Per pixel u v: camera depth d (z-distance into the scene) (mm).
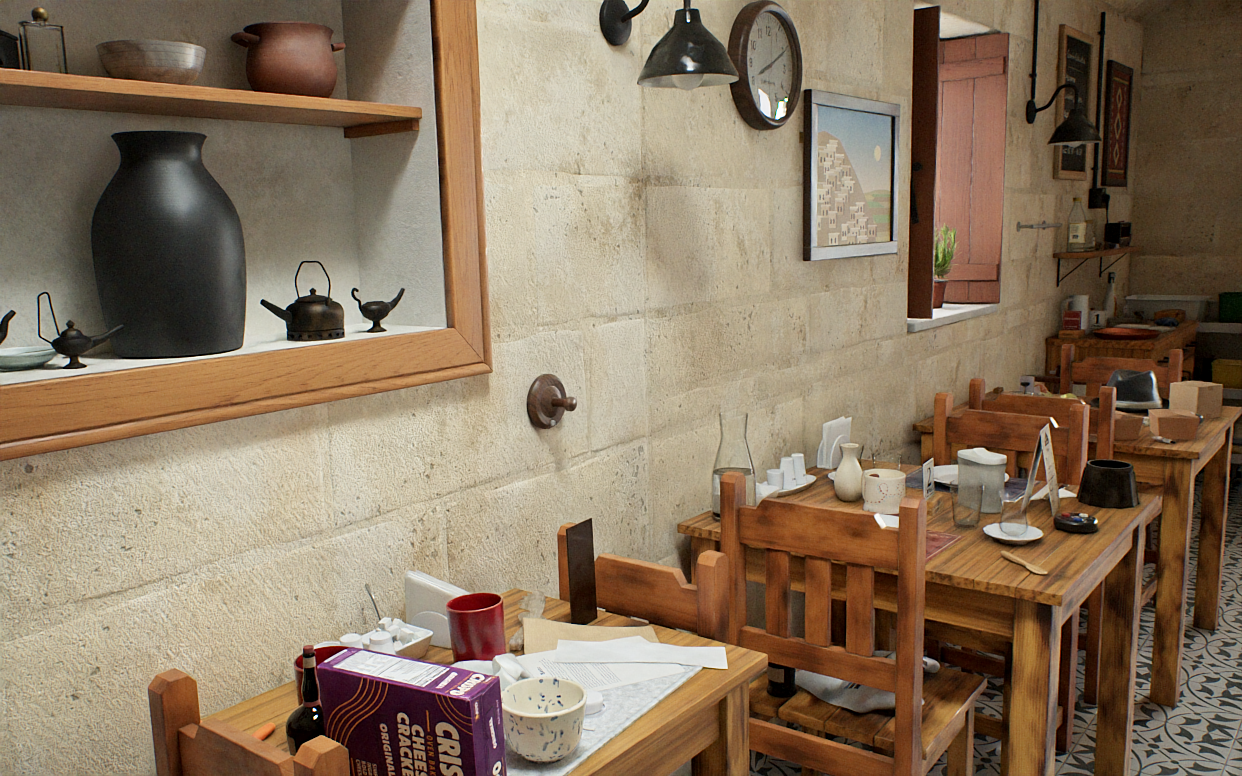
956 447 3266
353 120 1691
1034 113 4020
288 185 1725
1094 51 4707
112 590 1319
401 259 1777
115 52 1365
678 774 2420
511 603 1806
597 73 1982
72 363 1325
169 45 1372
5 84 1201
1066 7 4315
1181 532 2888
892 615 2653
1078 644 3012
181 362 1357
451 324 1723
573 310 1986
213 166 1617
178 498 1379
